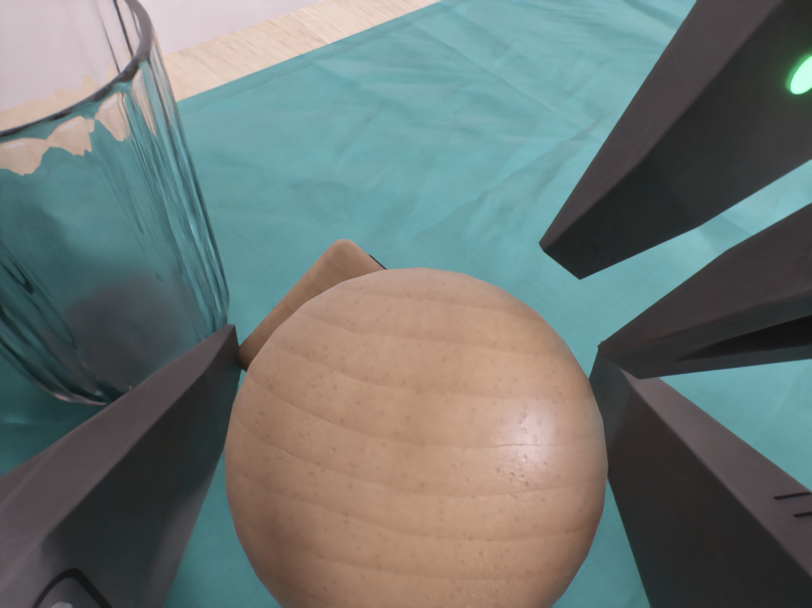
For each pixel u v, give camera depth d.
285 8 0.373
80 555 0.060
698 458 0.070
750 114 0.060
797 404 0.187
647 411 0.080
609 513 0.161
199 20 0.338
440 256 0.215
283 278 0.203
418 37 0.310
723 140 0.061
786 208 0.246
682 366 0.060
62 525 0.056
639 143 0.059
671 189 0.063
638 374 0.062
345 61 0.291
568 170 0.250
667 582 0.077
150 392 0.077
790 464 0.174
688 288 0.052
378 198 0.231
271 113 0.260
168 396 0.076
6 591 0.050
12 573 0.050
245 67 0.282
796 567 0.056
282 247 0.212
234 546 0.148
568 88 0.290
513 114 0.274
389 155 0.248
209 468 0.089
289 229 0.217
